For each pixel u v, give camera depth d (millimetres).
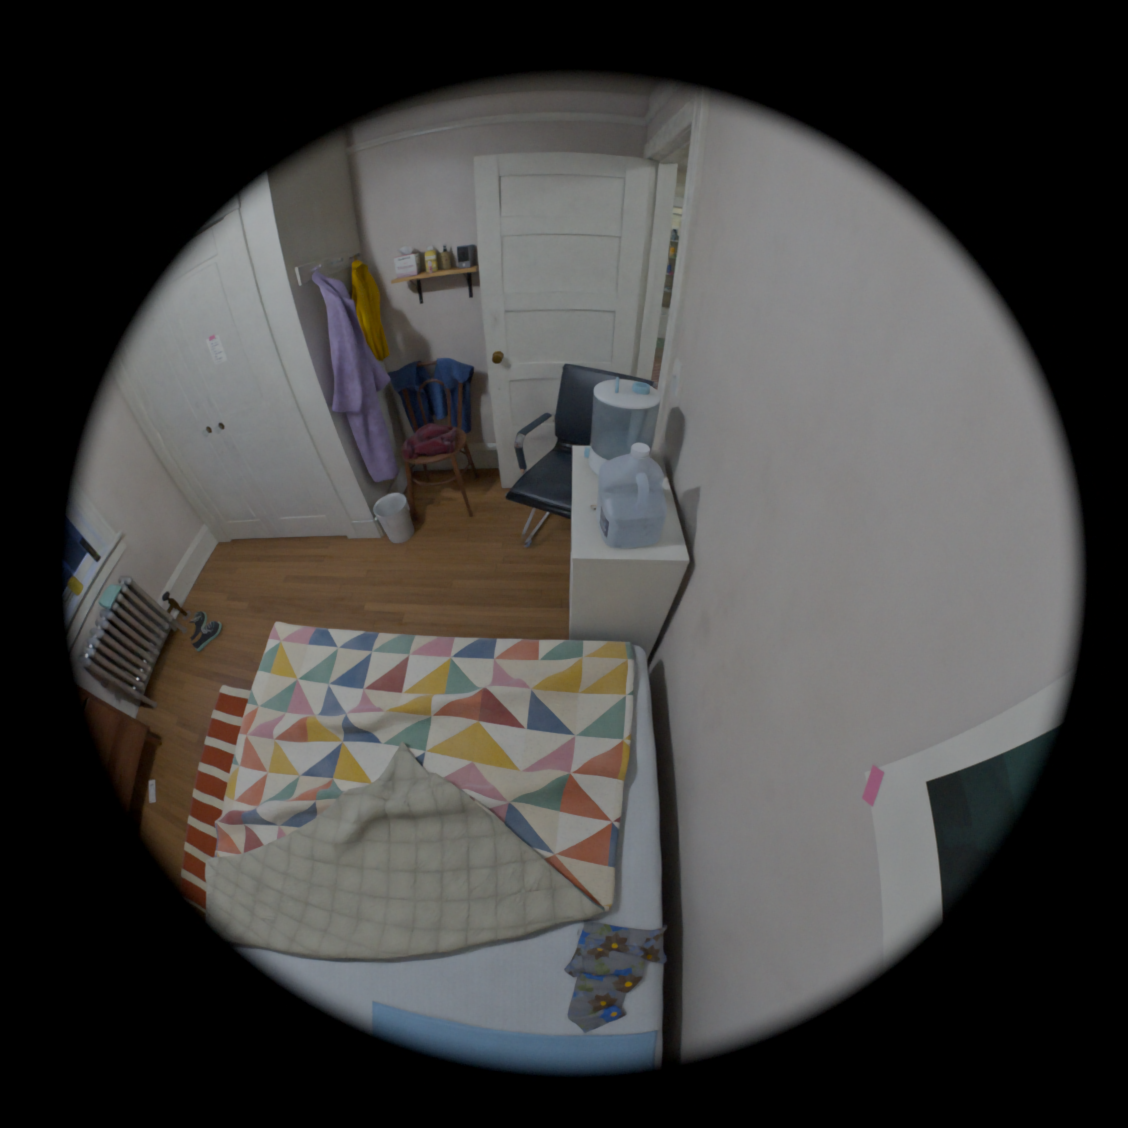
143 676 1249
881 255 216
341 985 446
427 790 770
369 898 619
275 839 671
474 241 1413
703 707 837
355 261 1278
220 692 1459
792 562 499
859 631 346
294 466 1727
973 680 184
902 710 263
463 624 1847
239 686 1507
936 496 233
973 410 175
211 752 1241
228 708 1411
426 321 1765
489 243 1264
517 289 1478
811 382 411
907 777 234
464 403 2121
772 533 559
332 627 1790
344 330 1229
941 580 231
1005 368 131
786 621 511
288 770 809
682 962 634
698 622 915
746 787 568
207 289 831
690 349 901
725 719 704
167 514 1631
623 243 1303
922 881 166
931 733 220
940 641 228
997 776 136
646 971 557
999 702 154
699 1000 471
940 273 157
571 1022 460
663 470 1155
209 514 1928
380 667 1051
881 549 314
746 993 337
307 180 742
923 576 254
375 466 1883
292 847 657
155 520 1523
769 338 498
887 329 250
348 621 1821
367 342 1600
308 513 2030
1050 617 117
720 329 687
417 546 2164
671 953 725
